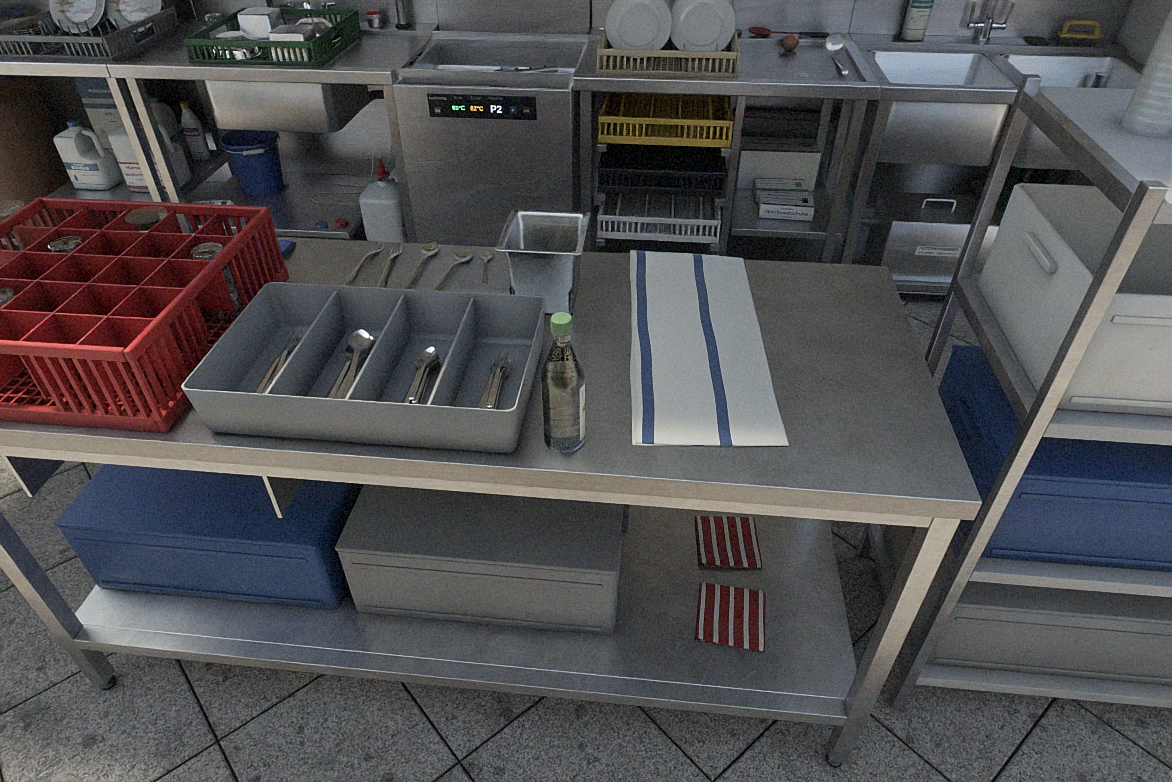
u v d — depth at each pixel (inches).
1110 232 56.81
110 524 65.34
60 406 48.61
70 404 48.39
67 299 52.99
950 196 124.60
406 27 126.31
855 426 49.17
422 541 63.73
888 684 72.65
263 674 73.78
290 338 55.52
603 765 66.84
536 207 117.83
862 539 83.42
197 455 48.84
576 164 118.82
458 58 128.54
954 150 109.21
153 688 72.68
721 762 66.99
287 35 110.58
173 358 50.38
